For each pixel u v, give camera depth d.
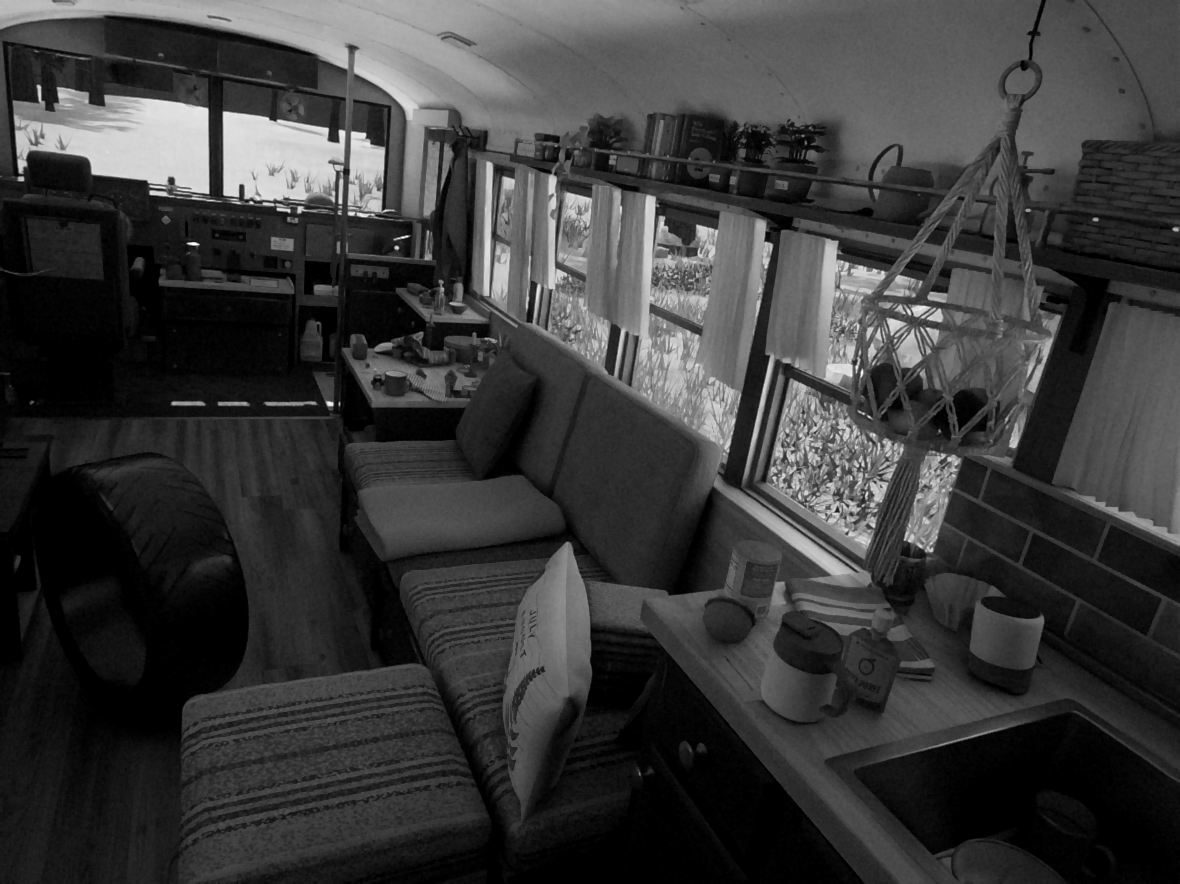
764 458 2.072
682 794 1.205
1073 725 1.136
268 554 2.963
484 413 2.755
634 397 2.270
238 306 4.721
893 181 1.447
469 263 4.162
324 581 2.845
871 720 1.046
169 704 1.926
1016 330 1.208
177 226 4.707
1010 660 1.136
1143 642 1.186
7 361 3.533
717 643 1.166
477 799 1.408
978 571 1.437
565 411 2.568
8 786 1.836
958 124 1.436
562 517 2.380
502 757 1.519
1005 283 1.332
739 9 1.499
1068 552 1.288
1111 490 1.200
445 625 1.900
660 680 1.291
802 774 0.930
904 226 1.368
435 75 3.800
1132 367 1.152
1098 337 1.250
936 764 1.026
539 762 1.369
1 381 3.422
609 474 2.258
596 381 2.440
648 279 2.446
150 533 1.833
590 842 1.432
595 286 2.736
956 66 1.313
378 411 2.975
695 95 2.098
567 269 3.167
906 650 1.196
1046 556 1.321
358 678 1.650
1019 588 1.366
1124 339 1.171
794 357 1.842
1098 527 1.244
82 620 2.245
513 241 3.432
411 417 3.038
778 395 2.017
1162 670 1.163
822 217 1.547
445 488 2.445
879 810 0.890
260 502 3.346
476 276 3.923
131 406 4.152
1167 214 1.033
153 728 2.068
